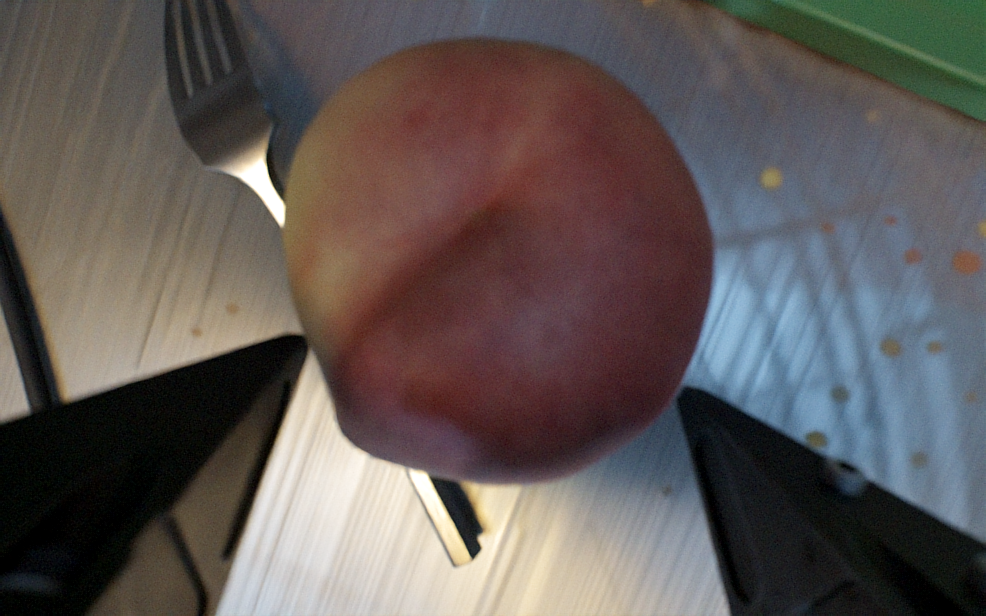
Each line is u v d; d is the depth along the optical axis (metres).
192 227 0.149
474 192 0.069
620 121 0.070
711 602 0.136
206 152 0.126
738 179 0.131
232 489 0.070
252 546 0.151
